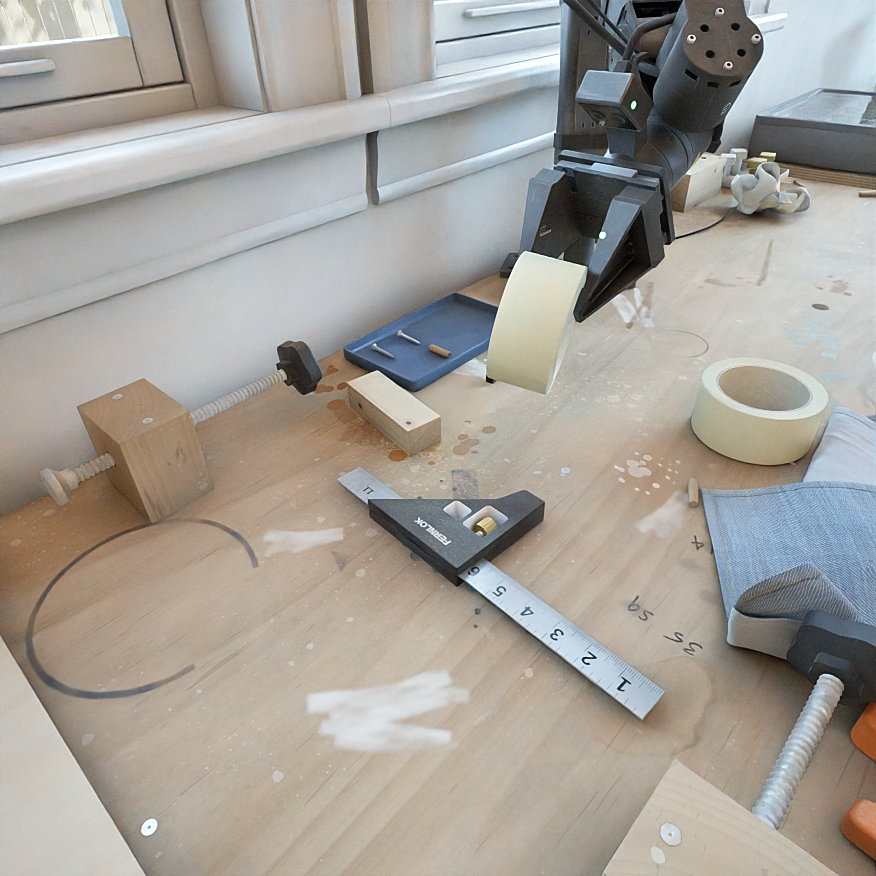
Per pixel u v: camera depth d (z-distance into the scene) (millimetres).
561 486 558
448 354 732
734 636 397
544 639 420
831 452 546
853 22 1722
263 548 511
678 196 1113
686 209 1123
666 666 414
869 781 353
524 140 894
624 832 337
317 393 693
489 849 333
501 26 903
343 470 586
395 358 740
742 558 472
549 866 326
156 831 346
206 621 456
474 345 758
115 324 585
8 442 558
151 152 505
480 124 808
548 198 530
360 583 479
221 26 593
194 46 612
